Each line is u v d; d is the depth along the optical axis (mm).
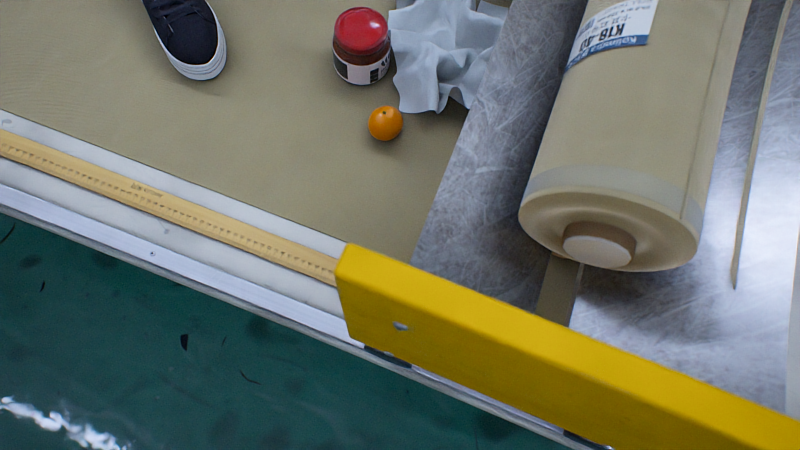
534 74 470
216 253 670
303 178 710
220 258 668
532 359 290
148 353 1439
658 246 376
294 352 1449
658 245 375
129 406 1389
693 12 393
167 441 1360
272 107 751
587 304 435
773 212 403
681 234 345
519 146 449
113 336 1454
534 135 461
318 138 734
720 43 389
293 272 664
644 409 292
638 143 352
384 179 713
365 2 826
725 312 384
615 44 398
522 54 464
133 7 809
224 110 746
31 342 1444
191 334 1460
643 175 342
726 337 376
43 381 1408
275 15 812
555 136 398
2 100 741
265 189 703
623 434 406
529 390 394
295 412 1392
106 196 692
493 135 433
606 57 399
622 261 382
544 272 449
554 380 320
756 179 421
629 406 301
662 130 355
